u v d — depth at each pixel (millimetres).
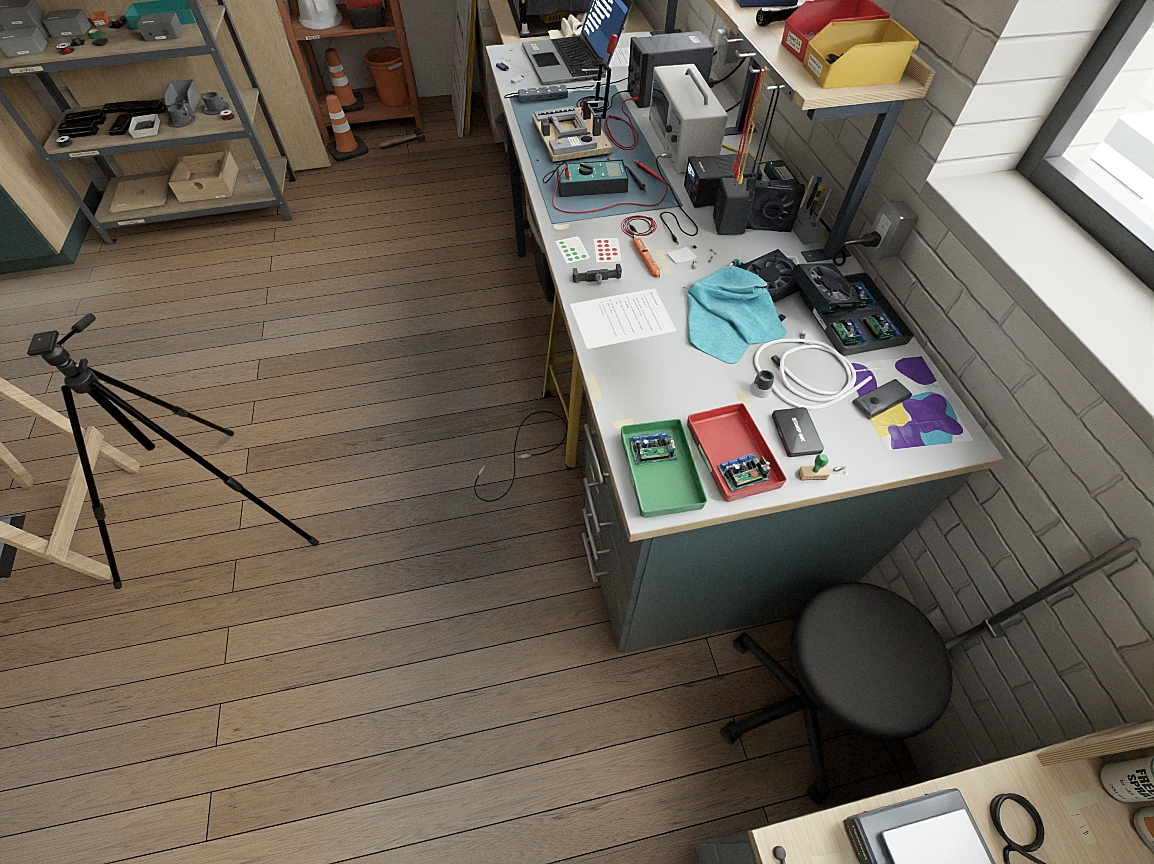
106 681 1745
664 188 1629
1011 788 900
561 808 1567
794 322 1335
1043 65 1065
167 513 2067
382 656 1791
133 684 1741
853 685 1213
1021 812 882
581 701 1719
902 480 1104
